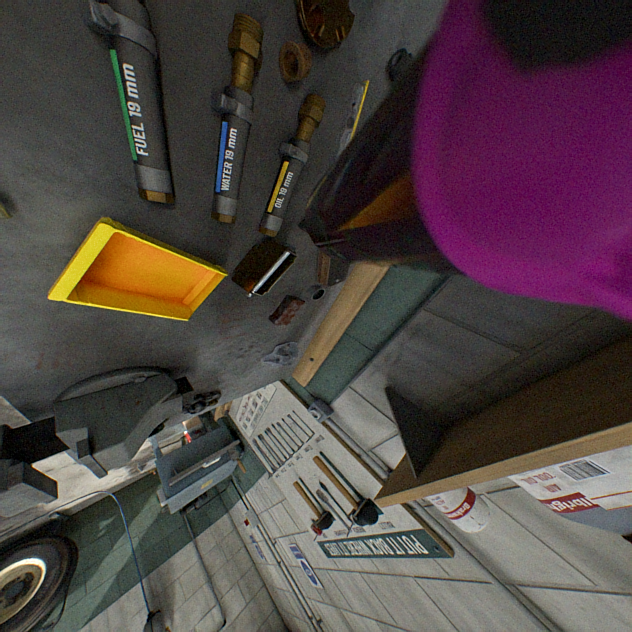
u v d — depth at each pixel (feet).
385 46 0.878
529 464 0.870
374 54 0.875
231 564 8.145
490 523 1.775
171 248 0.853
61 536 7.050
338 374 2.595
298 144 0.877
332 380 2.696
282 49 0.688
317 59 0.778
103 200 0.714
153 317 1.139
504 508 1.684
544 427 0.923
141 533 8.286
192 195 0.850
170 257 0.957
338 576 3.831
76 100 0.553
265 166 0.932
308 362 2.831
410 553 2.383
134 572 7.458
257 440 4.779
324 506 3.438
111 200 0.726
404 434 1.653
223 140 0.739
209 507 9.427
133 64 0.517
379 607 3.178
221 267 1.108
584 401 0.885
